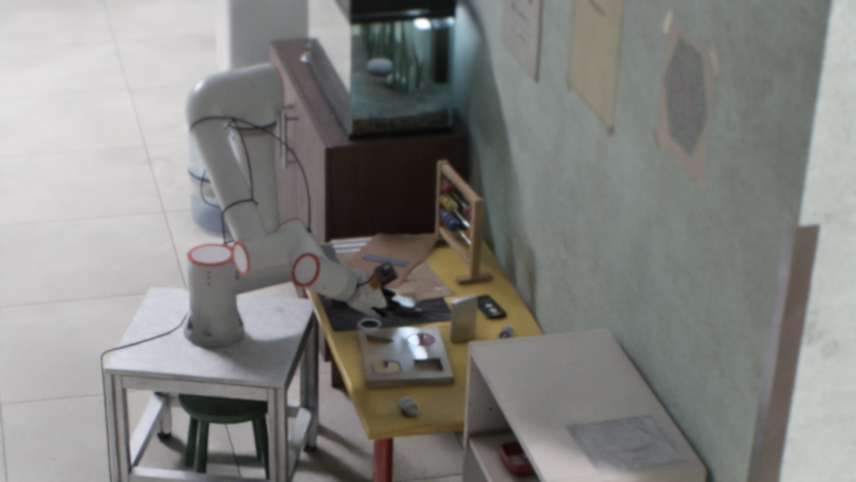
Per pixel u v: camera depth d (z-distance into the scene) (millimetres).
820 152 2751
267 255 3982
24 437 4796
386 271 4084
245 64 6394
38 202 6106
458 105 4791
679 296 3346
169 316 4442
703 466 3262
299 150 5007
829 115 2719
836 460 3081
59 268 5669
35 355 5184
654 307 3484
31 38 7552
